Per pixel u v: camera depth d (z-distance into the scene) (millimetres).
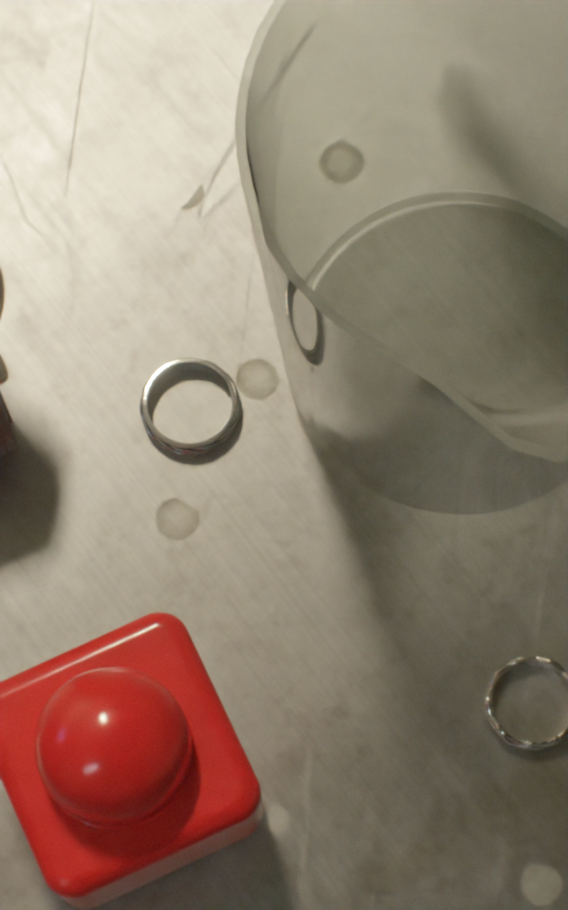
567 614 494
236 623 494
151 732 429
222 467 504
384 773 485
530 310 513
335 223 520
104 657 453
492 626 493
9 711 451
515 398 507
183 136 526
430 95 528
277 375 510
